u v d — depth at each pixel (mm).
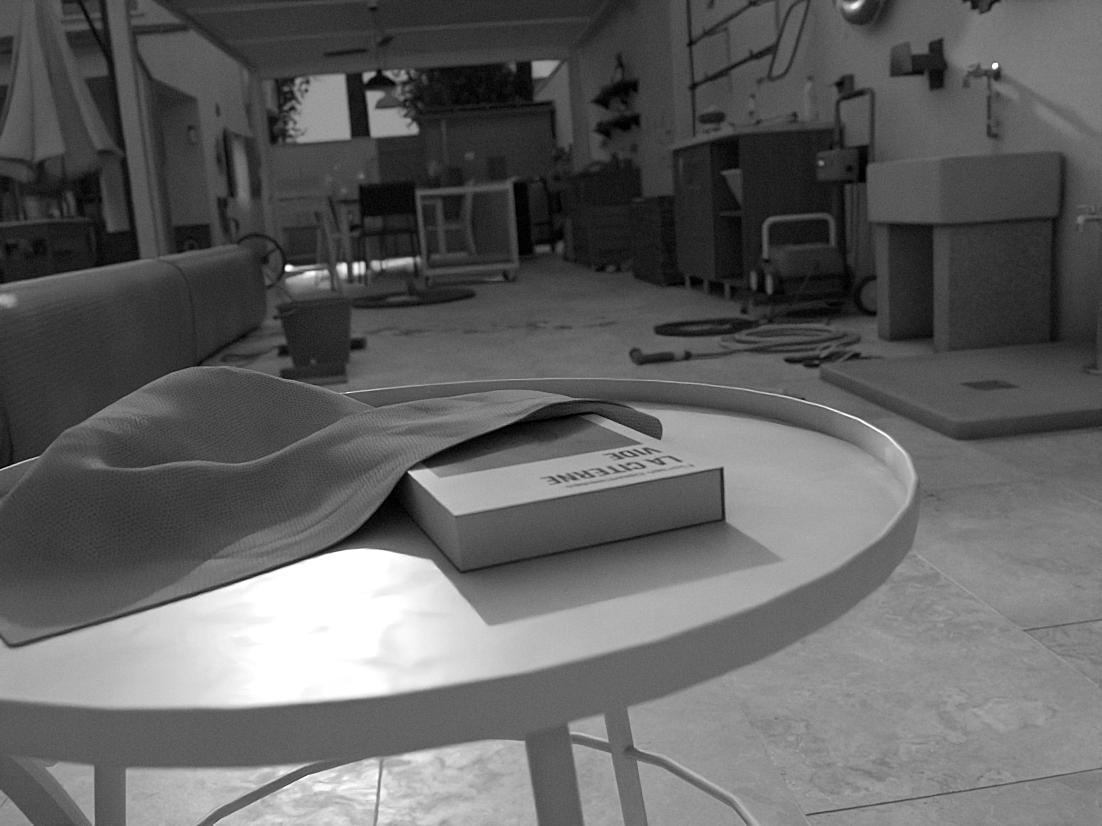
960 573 1495
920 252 3638
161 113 13532
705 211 5544
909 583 1473
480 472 419
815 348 3602
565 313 5412
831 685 1191
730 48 6593
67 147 7449
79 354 2853
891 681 1188
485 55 12701
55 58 7402
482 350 4239
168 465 431
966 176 3115
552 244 12159
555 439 467
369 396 688
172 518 422
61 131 7259
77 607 356
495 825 968
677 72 7543
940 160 3114
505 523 371
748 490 443
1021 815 914
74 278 3177
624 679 265
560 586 348
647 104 9292
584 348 4079
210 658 309
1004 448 2153
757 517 406
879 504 410
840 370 2945
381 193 8658
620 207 8506
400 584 361
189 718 247
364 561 388
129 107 7171
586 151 13065
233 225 15245
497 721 255
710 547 375
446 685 251
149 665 307
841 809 950
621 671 264
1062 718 1072
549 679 257
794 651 1287
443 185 7960
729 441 532
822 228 4982
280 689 286
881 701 1144
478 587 353
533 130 16296
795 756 1047
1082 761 989
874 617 1368
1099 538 1587
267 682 290
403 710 249
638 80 9534
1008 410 2358
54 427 2620
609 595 337
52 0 13095
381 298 7094
